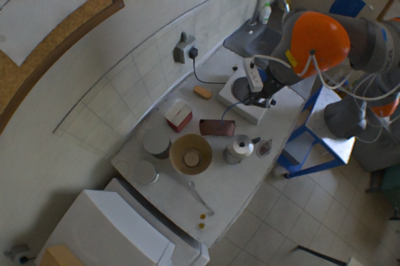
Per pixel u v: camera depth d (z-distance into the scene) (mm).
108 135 610
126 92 555
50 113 340
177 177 708
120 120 622
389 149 992
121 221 480
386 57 188
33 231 440
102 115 518
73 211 430
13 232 328
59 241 389
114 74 456
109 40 371
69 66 318
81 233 407
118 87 506
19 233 361
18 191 323
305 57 273
